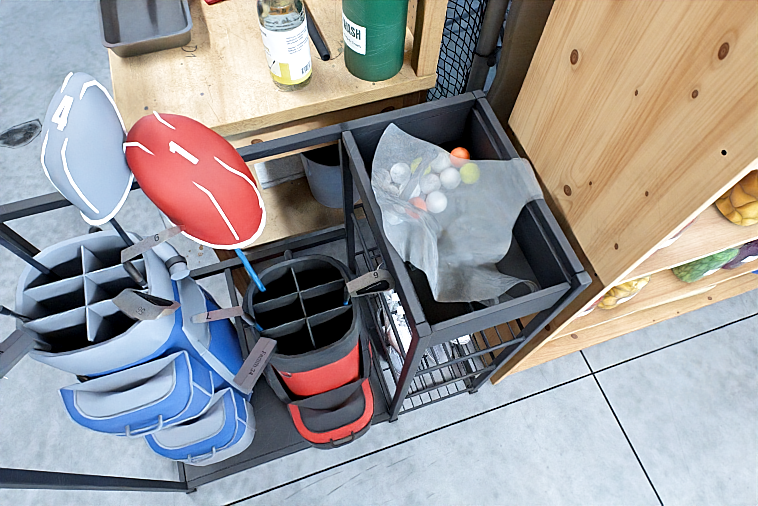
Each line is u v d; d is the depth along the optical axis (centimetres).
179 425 110.2
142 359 83.1
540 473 149.4
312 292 98.8
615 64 68.9
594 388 161.5
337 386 122.1
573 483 148.4
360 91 98.5
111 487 97.2
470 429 154.8
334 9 109.6
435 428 154.7
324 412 119.8
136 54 100.6
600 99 73.8
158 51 102.0
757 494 148.2
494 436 154.0
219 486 145.8
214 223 73.8
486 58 99.0
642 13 62.0
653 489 149.3
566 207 90.6
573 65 77.6
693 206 62.7
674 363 166.0
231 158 74.4
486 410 157.6
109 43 96.7
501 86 108.9
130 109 94.9
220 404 112.6
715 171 58.2
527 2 90.6
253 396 145.5
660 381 163.1
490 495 146.3
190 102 96.1
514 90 112.0
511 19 94.0
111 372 83.2
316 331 102.9
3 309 70.2
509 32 96.6
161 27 105.0
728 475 150.4
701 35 55.1
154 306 65.5
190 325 91.7
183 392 84.6
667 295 123.1
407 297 76.3
